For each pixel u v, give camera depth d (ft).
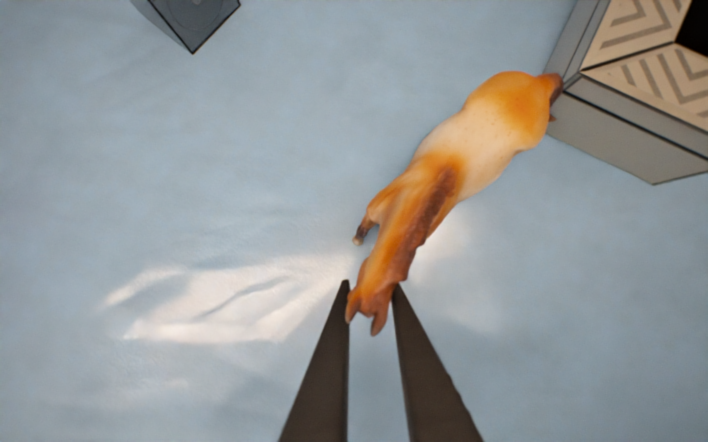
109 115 0.952
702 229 0.905
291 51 0.979
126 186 0.923
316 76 0.968
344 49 0.980
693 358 0.858
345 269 0.891
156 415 0.840
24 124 0.948
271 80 0.967
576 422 0.837
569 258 0.894
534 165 0.930
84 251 0.898
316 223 0.908
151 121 0.949
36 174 0.928
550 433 0.833
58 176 0.927
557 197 0.918
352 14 0.996
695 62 0.683
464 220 0.909
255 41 0.984
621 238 0.902
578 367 0.855
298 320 0.872
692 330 0.868
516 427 0.835
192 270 0.891
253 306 0.877
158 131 0.945
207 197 0.918
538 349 0.862
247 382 0.851
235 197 0.918
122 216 0.911
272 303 0.878
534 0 1.002
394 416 0.839
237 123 0.948
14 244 0.901
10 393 0.848
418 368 0.359
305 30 0.989
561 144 0.939
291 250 0.898
